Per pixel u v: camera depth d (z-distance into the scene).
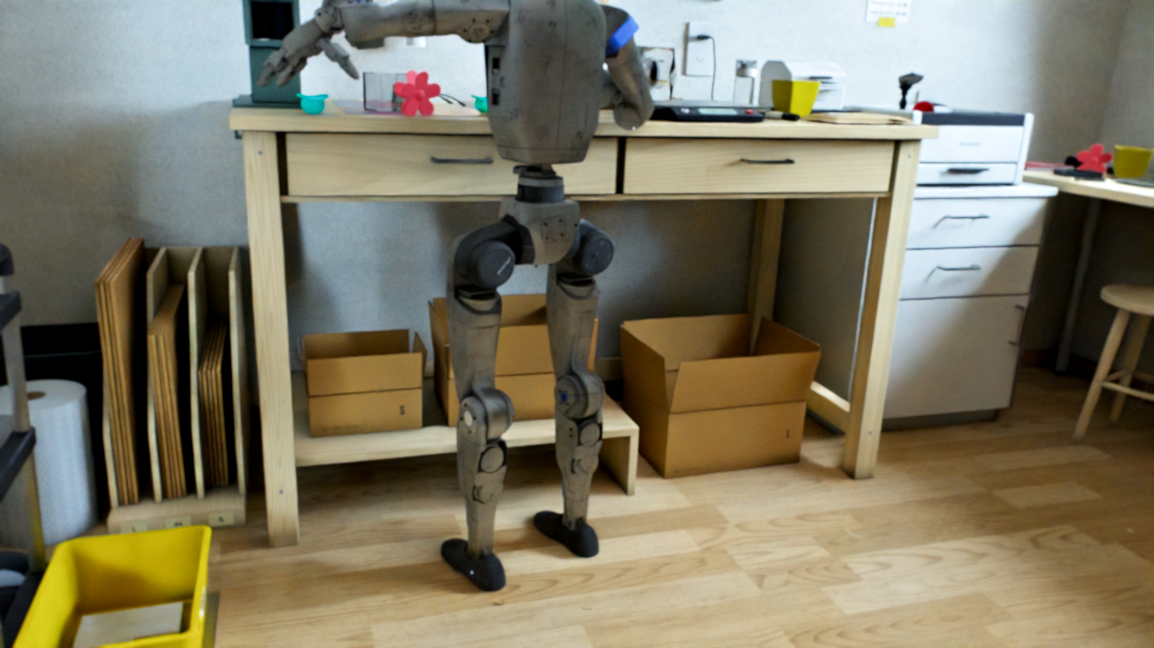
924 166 2.434
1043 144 3.077
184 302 2.276
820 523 2.134
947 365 2.633
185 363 2.201
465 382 1.751
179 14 2.202
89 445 1.966
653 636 1.691
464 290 1.697
